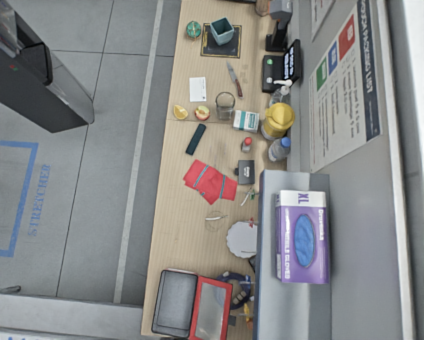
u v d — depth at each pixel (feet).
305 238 2.127
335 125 2.389
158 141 6.671
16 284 5.932
